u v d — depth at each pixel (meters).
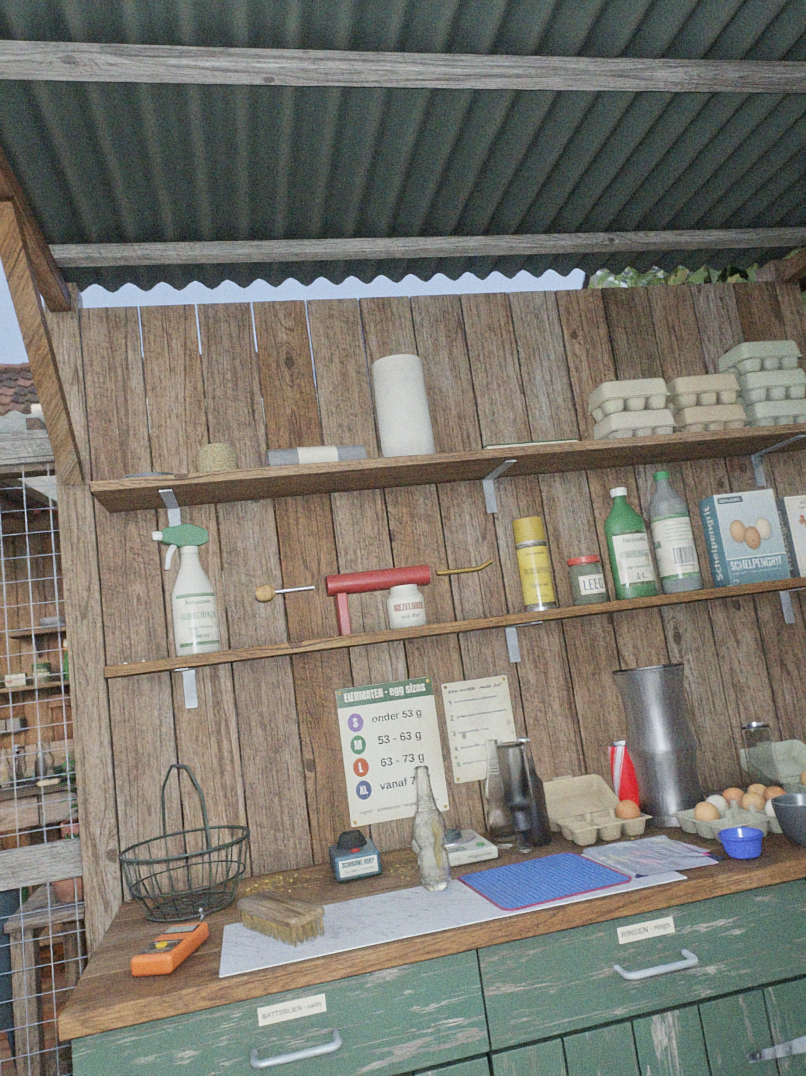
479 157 1.475
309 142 1.395
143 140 1.317
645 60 1.269
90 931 1.493
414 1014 1.086
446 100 1.333
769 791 1.436
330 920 1.213
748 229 1.886
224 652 1.434
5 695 4.342
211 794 1.576
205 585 1.517
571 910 1.138
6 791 3.725
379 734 1.655
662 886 1.173
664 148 1.526
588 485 1.856
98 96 1.201
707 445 1.761
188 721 1.592
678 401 1.783
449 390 1.826
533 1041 1.120
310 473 1.525
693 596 1.629
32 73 1.099
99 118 1.242
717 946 1.182
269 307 1.778
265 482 1.549
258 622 1.652
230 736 1.602
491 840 1.579
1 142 1.279
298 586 1.680
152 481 1.463
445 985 1.100
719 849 1.317
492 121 1.381
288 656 1.651
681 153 1.571
